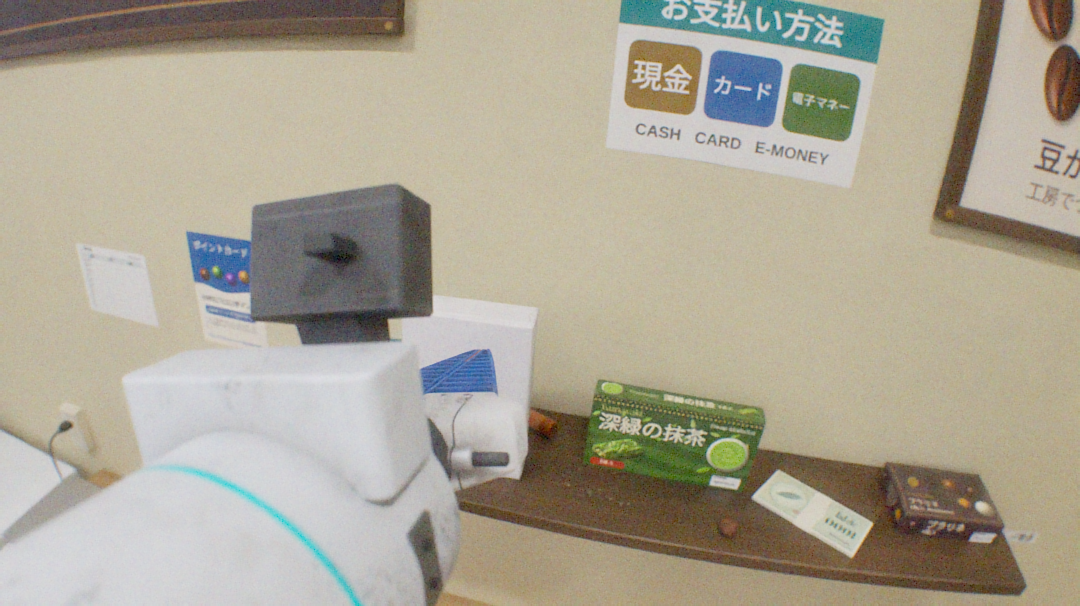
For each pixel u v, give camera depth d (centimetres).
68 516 11.0
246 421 15.8
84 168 92.4
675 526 68.1
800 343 74.3
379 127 76.1
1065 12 46.9
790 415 79.0
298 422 15.4
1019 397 68.5
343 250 19.9
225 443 15.0
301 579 12.1
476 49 68.8
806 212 67.2
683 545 65.4
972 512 64.4
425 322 66.1
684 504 71.5
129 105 84.3
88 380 118.5
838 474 77.0
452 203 78.2
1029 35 49.6
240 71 77.2
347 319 21.2
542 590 107.1
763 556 63.8
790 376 76.6
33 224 102.6
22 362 125.4
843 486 74.7
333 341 21.7
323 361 16.5
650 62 64.6
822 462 79.4
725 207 69.6
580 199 73.8
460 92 71.6
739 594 96.0
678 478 75.0
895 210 64.0
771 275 71.6
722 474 73.1
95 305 106.5
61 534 10.0
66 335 114.1
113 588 9.0
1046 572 78.7
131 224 94.7
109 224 96.2
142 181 90.0
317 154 80.0
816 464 79.0
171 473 13.1
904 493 68.3
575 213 74.7
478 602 112.7
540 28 65.9
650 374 81.8
